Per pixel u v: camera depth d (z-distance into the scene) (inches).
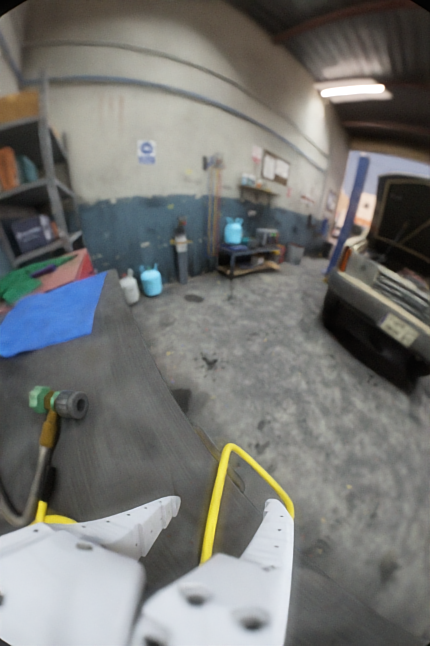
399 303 33.44
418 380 41.19
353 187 76.42
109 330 8.35
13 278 12.65
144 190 51.64
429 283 33.51
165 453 4.19
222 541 2.25
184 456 4.19
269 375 46.89
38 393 3.83
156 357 49.76
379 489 18.07
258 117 47.65
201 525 2.59
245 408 38.80
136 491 3.11
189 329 60.82
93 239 51.27
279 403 39.83
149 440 4.44
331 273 53.80
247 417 36.91
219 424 35.34
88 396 5.24
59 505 2.01
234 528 2.55
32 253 20.82
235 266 105.43
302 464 27.14
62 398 4.00
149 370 6.64
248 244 93.14
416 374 43.77
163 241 72.36
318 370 48.30
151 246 70.18
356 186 74.21
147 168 45.90
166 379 44.04
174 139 42.22
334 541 12.33
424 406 31.75
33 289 12.69
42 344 6.78
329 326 67.32
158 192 55.59
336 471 24.47
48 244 23.72
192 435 4.76
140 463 3.81
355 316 76.71
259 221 98.73
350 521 14.72
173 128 38.38
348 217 92.35
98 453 3.73
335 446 29.27
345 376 46.02
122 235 58.41
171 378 44.45
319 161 90.13
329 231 175.98
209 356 51.60
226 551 2.01
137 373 6.45
